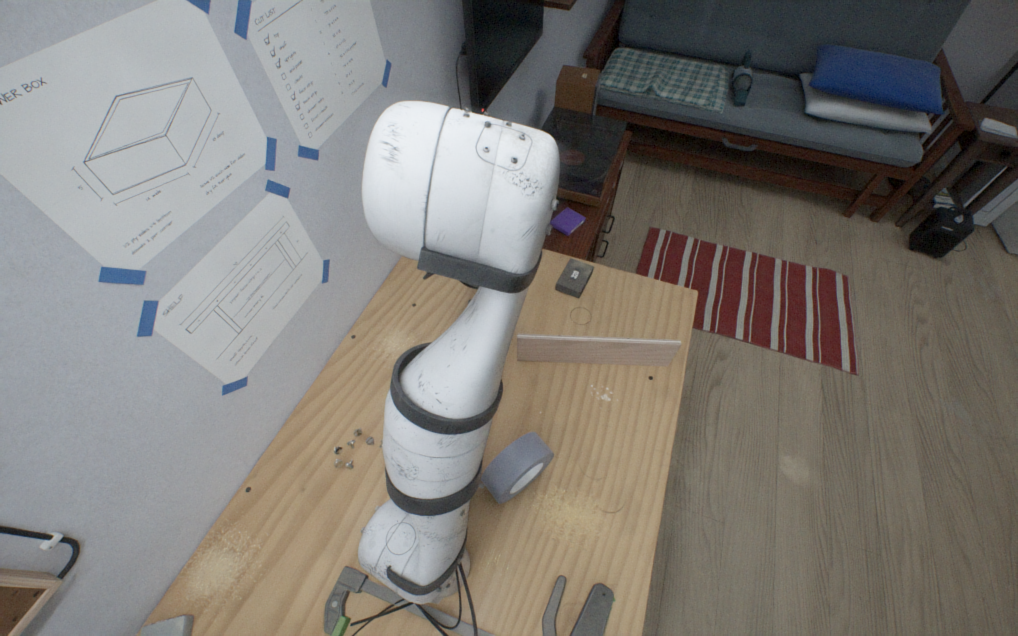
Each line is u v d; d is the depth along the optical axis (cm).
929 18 221.8
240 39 56.5
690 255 232.3
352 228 90.7
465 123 23.0
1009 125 205.0
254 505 78.7
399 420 33.1
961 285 225.0
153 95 48.7
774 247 237.7
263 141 64.1
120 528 60.5
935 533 158.0
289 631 68.4
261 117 62.7
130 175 48.8
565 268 108.8
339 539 75.9
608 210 195.5
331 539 75.9
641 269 225.4
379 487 80.9
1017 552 155.0
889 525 159.2
